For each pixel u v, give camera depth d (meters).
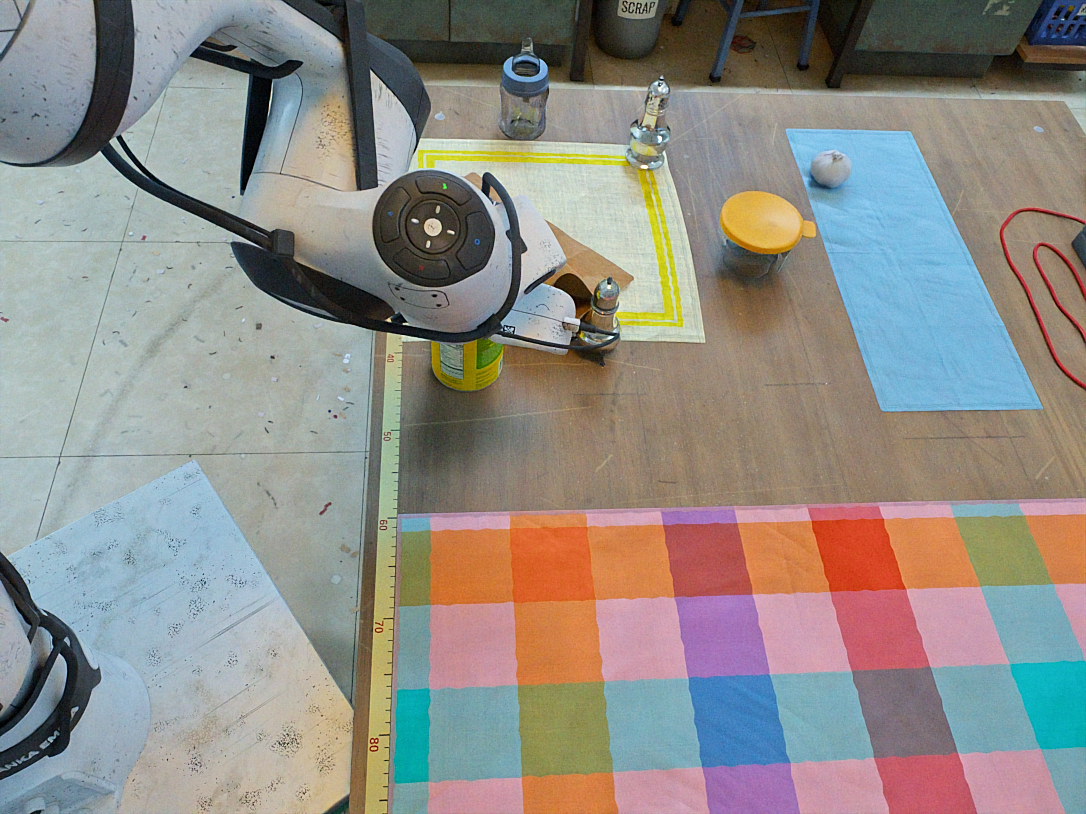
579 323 0.716
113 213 2.129
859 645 0.792
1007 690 0.778
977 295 1.058
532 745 0.721
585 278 1.016
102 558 0.840
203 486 0.892
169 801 0.724
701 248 1.070
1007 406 0.963
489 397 0.919
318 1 0.516
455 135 1.157
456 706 0.735
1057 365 1.005
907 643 0.797
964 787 0.728
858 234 1.104
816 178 1.138
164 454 1.760
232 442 1.788
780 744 0.737
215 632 0.807
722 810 0.703
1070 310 1.057
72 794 0.690
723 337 0.991
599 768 0.715
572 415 0.914
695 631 0.788
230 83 2.447
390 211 0.501
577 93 1.229
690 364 0.965
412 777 0.700
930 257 1.090
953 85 2.704
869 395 0.959
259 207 0.540
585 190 1.113
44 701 0.611
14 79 0.329
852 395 0.957
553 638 0.774
